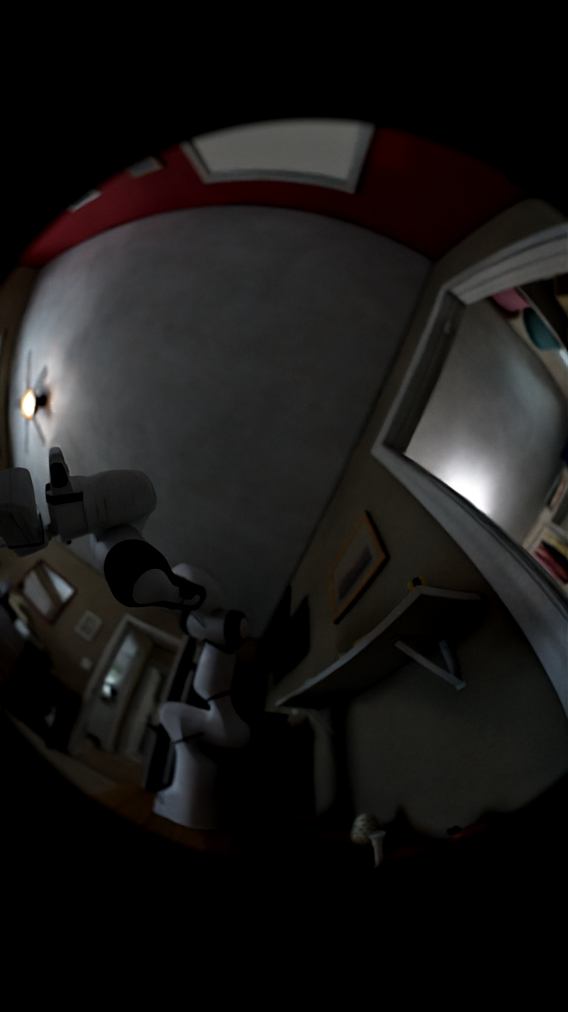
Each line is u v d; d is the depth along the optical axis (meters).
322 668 0.719
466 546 0.361
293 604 1.515
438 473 1.480
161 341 1.015
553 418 1.227
